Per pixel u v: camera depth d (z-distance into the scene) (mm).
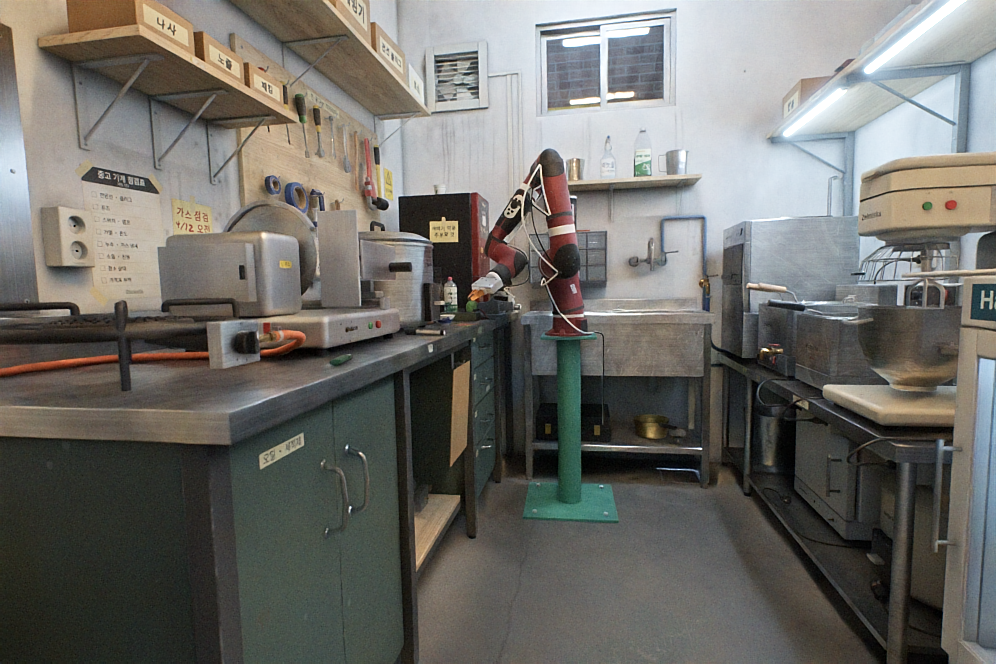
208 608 646
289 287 1184
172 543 695
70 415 645
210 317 996
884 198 1338
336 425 994
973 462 1033
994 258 1355
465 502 2115
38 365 957
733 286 2556
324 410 949
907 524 1209
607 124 2865
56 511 726
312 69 2095
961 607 1065
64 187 1104
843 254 2300
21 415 659
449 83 2982
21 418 659
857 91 2057
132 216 1267
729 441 2903
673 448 2551
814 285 2333
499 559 1922
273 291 1124
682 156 2671
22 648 760
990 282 981
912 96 2126
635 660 1389
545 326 2594
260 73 1422
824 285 2326
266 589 778
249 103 1386
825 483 1908
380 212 2768
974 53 1732
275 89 1488
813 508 2044
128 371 718
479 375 2274
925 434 1267
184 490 636
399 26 3023
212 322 774
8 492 738
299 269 1230
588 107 2949
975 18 1499
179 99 1347
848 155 2618
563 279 2282
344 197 2324
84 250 1111
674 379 2926
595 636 1488
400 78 2323
